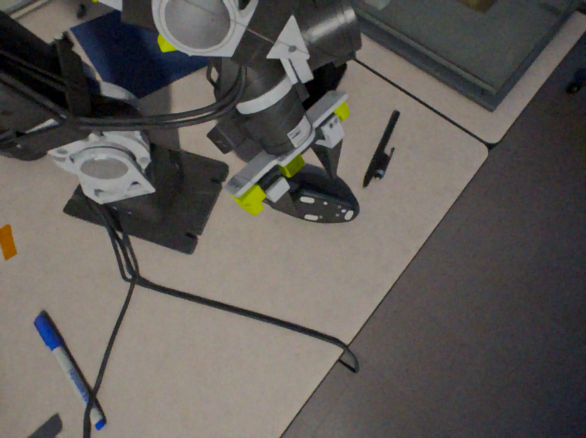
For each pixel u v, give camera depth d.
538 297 1.259
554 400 1.135
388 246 0.395
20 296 0.367
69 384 0.336
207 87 0.478
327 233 0.400
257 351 0.350
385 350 1.180
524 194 1.418
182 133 0.449
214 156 0.436
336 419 1.099
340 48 0.241
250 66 0.214
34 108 0.201
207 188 0.409
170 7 0.166
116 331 0.350
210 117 0.242
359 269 0.384
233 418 0.327
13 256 0.383
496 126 0.462
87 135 0.231
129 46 0.503
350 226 0.404
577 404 1.133
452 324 1.217
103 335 0.353
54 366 0.342
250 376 0.341
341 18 0.224
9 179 0.419
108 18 0.523
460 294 1.257
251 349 0.351
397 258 0.390
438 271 1.288
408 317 1.223
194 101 0.469
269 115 0.269
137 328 0.356
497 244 1.333
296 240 0.396
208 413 0.329
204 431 0.323
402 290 1.259
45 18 0.521
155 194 0.356
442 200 0.419
